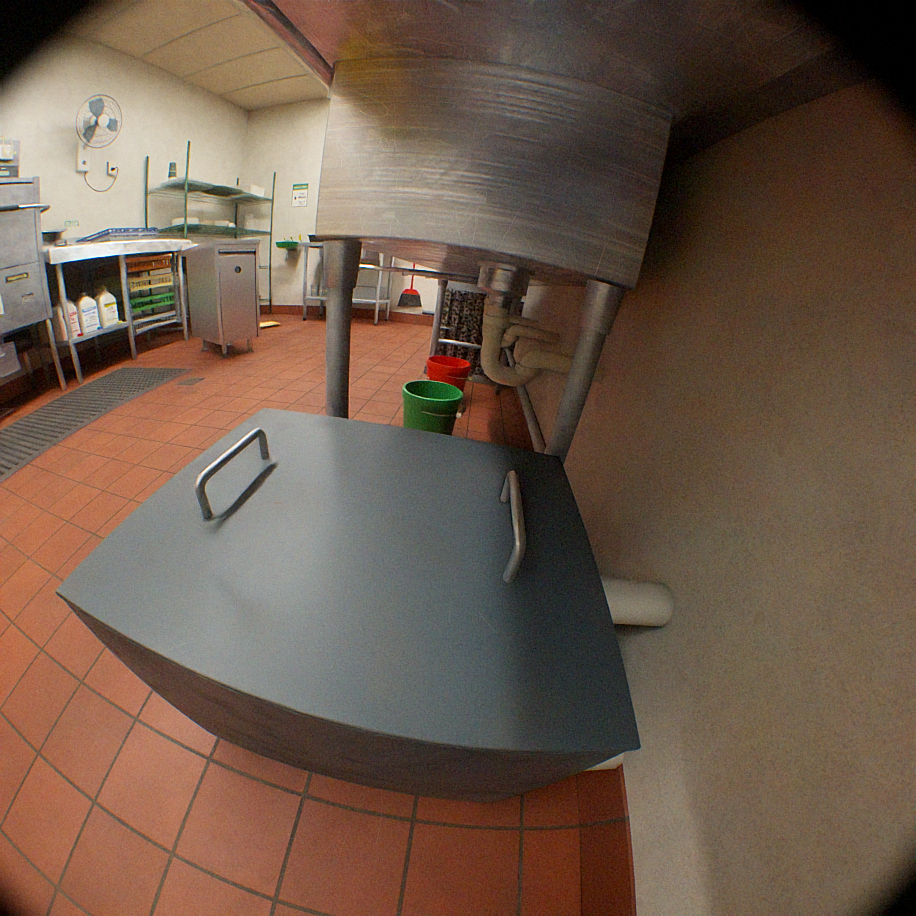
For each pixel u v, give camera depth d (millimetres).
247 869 230
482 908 239
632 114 223
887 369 102
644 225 312
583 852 295
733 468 273
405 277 3465
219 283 1573
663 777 245
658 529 398
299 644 190
